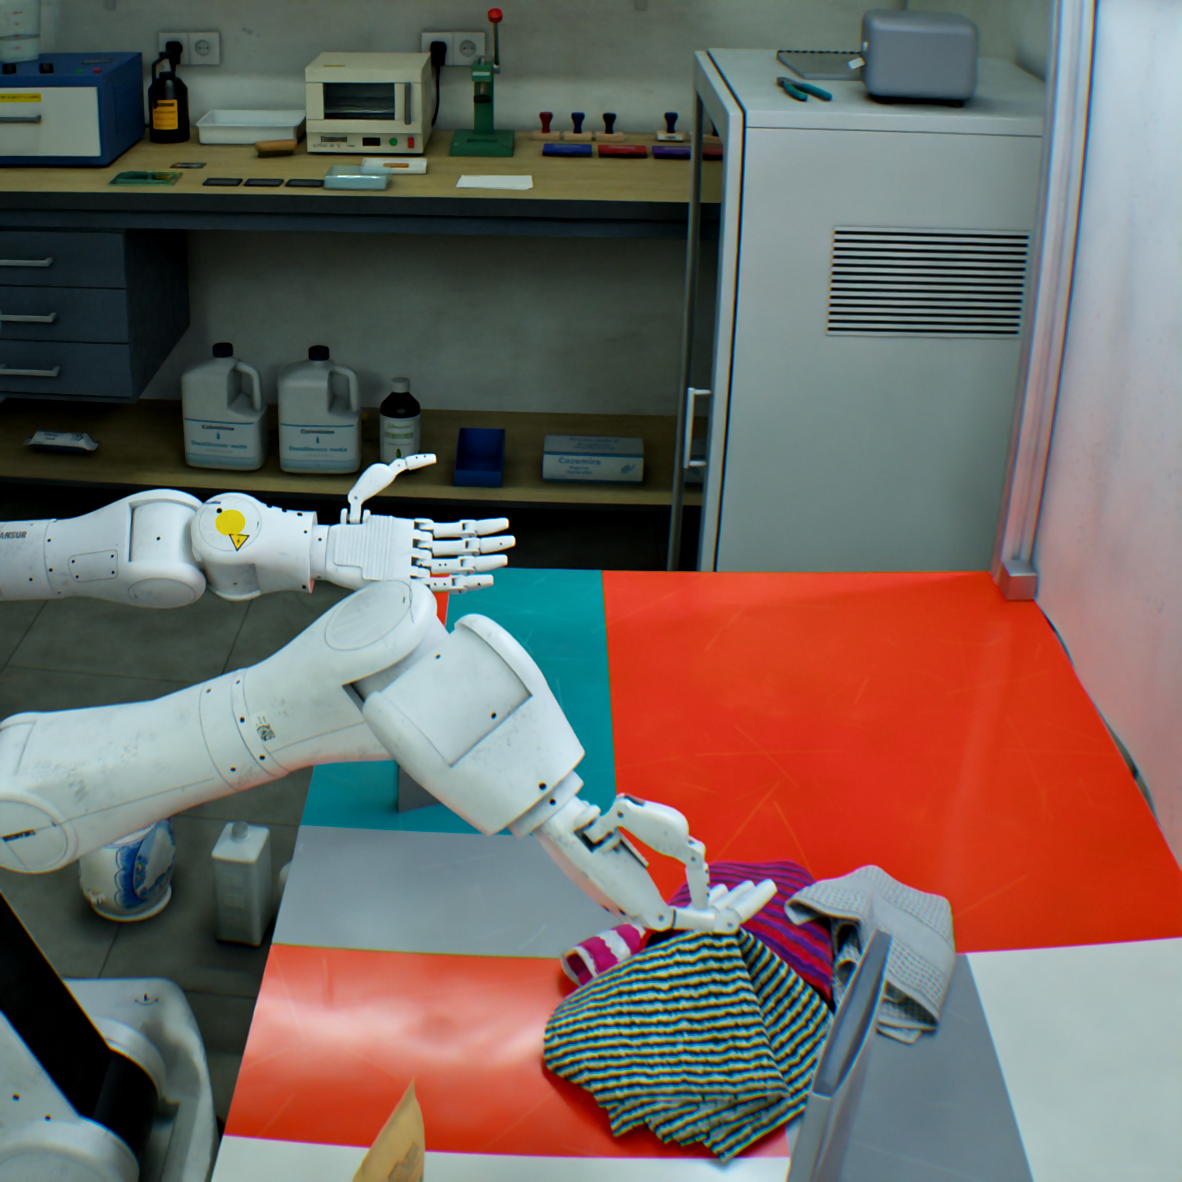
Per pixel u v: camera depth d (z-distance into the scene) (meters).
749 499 2.314
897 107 2.167
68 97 3.437
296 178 3.335
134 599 1.493
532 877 1.293
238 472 3.581
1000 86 2.341
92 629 3.281
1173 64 1.330
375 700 0.924
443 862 1.321
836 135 2.138
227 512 1.477
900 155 2.129
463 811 0.907
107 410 3.973
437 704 0.908
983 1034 1.039
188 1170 1.472
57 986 1.449
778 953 1.082
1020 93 2.281
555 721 0.915
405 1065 1.075
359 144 3.525
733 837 1.326
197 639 3.234
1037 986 1.080
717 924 0.865
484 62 3.499
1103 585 1.474
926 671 1.571
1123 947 1.106
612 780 1.429
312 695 0.978
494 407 3.988
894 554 2.299
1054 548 1.647
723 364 2.266
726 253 2.219
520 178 3.273
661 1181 0.940
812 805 1.361
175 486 3.516
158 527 1.487
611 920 1.228
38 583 1.498
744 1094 0.976
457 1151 0.985
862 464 2.268
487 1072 1.063
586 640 1.691
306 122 3.518
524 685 0.917
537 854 1.325
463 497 3.413
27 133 3.477
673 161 3.414
